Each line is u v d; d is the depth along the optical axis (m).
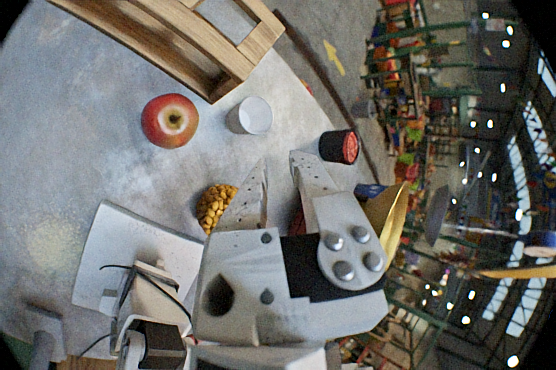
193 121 0.150
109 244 0.142
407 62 1.583
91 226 0.127
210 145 0.217
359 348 1.979
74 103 0.102
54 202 0.105
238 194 0.086
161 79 0.158
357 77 2.068
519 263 2.094
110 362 0.446
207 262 0.054
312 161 0.097
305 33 1.304
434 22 3.128
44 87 0.073
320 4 1.340
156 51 0.135
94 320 0.136
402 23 2.829
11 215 0.064
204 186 0.224
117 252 0.148
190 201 0.215
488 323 2.395
